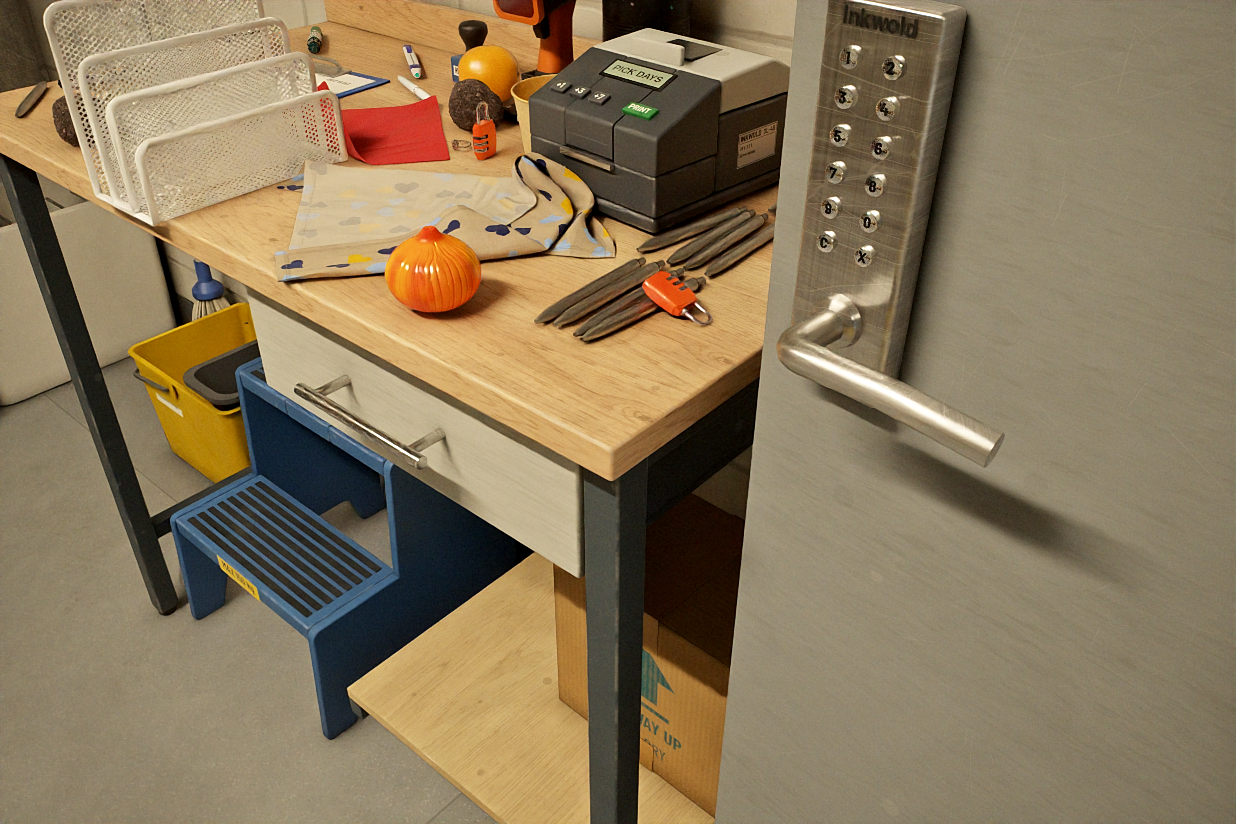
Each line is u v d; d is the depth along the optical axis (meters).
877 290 0.515
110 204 0.978
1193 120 0.395
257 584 1.496
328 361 0.911
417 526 1.499
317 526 1.604
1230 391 0.425
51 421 2.238
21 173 1.293
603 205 0.942
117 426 1.535
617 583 0.762
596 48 0.982
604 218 0.954
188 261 2.413
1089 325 0.461
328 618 1.439
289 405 1.535
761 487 0.677
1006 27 0.435
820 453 0.623
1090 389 0.473
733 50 0.957
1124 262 0.438
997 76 0.447
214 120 0.943
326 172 1.024
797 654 0.720
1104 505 0.491
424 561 1.543
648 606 1.114
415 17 1.467
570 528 0.767
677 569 1.163
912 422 0.464
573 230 0.894
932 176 0.483
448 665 1.390
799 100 0.531
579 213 0.916
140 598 1.781
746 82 0.918
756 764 0.817
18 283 2.195
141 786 1.461
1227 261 0.406
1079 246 0.450
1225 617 0.467
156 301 2.467
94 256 2.304
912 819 0.696
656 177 0.882
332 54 1.441
